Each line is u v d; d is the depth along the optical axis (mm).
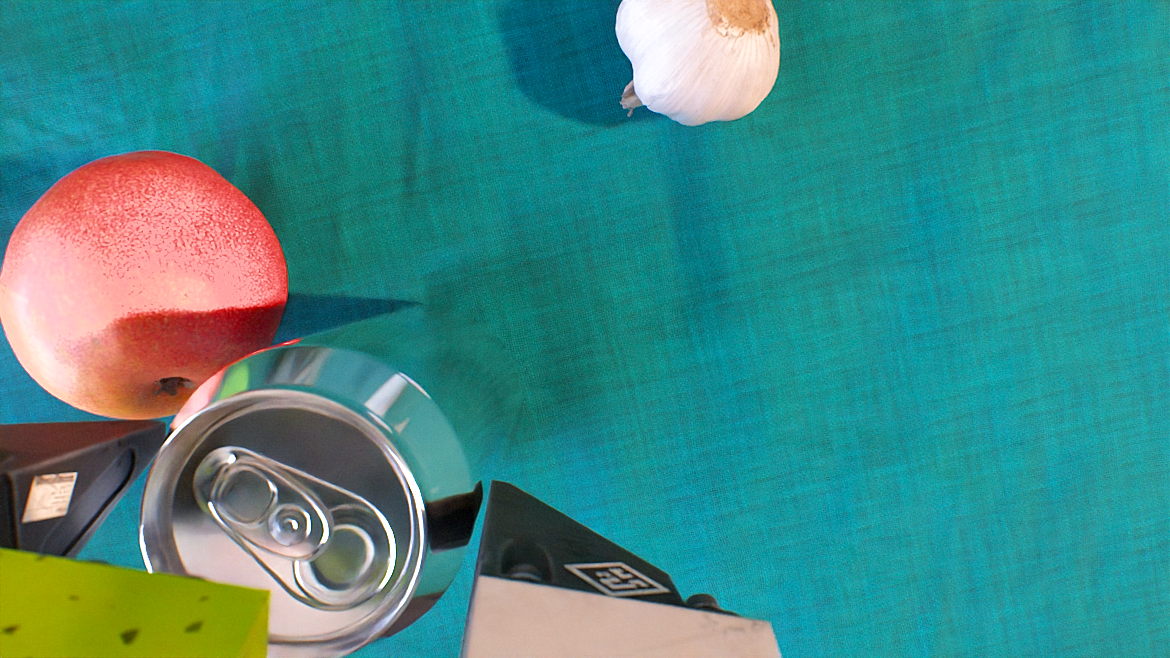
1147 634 275
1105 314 259
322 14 248
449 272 259
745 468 268
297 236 258
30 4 249
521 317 261
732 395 264
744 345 262
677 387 264
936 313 260
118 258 189
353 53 250
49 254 190
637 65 218
